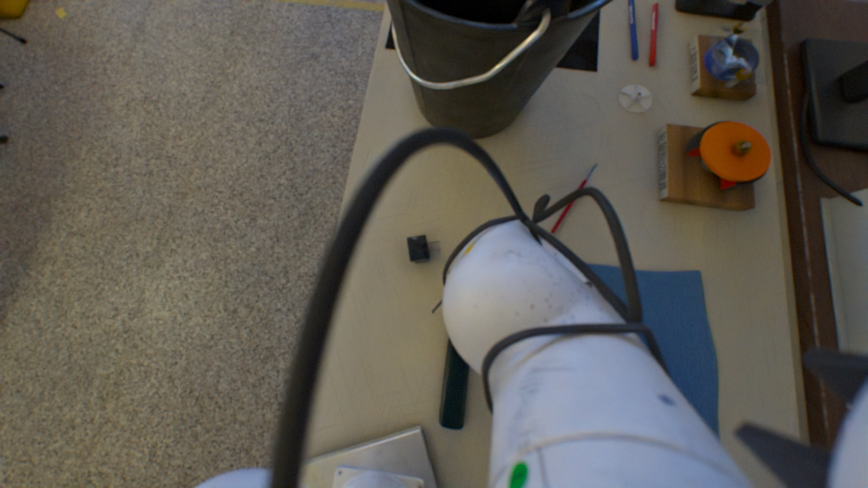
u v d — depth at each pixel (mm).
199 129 1433
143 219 1345
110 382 1201
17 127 1469
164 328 1239
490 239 182
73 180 1398
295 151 1392
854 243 465
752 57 521
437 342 468
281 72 1486
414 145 73
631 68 560
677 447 77
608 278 475
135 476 1126
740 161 445
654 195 506
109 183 1388
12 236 1348
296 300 1246
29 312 1272
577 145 530
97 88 1502
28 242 1339
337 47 1507
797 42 571
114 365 1214
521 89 396
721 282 473
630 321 133
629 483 68
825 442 434
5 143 1452
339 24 1537
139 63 1526
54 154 1430
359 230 56
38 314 1269
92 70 1526
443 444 437
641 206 503
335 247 53
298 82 1471
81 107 1481
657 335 456
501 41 296
